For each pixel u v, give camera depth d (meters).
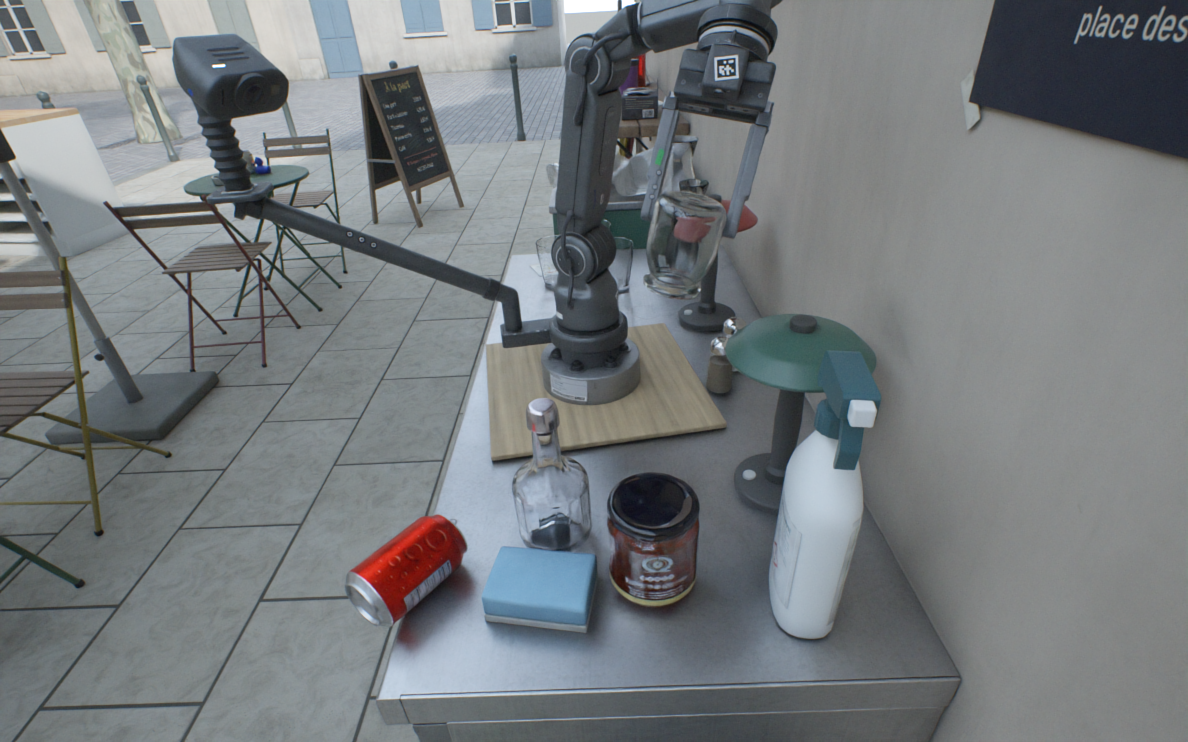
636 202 1.488
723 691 0.517
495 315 1.161
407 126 4.513
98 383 2.836
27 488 2.204
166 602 1.736
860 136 0.664
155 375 2.751
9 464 2.331
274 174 3.211
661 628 0.566
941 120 0.508
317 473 2.198
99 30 8.107
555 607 0.552
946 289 0.511
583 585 0.568
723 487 0.724
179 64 0.579
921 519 0.569
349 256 4.177
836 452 0.439
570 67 0.666
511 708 0.529
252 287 3.775
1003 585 0.454
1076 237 0.370
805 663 0.529
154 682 1.526
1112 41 0.335
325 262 4.099
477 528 0.686
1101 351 0.355
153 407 2.519
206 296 3.683
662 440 0.807
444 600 0.604
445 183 5.821
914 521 0.583
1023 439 0.425
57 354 3.113
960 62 0.478
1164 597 0.321
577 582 0.571
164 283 3.904
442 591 0.614
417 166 4.612
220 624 1.664
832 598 0.515
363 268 3.967
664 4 0.605
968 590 0.499
